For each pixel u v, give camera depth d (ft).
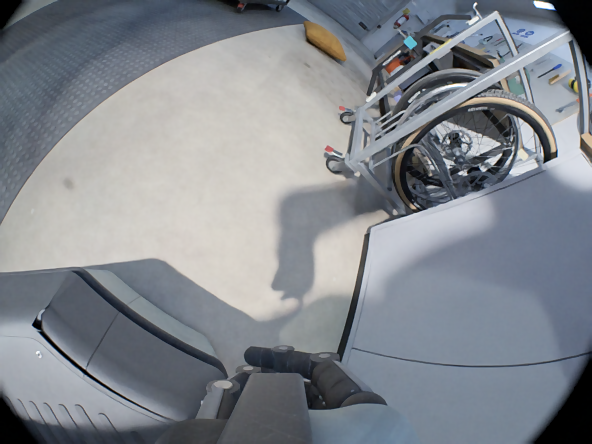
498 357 0.445
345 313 1.796
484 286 0.784
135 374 0.334
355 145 2.072
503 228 0.809
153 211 1.159
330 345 1.584
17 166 0.485
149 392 0.312
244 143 1.748
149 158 1.225
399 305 1.319
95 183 0.942
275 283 1.505
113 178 1.033
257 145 1.825
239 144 1.714
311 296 1.645
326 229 1.982
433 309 1.045
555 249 0.375
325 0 8.192
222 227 1.413
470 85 0.819
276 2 3.144
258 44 2.519
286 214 1.766
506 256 0.717
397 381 0.900
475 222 1.055
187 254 1.215
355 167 2.022
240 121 1.802
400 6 6.721
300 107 2.433
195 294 1.159
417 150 3.488
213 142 1.572
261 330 1.314
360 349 1.347
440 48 1.340
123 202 1.047
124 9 1.228
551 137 0.518
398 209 2.278
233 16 2.505
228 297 1.275
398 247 1.672
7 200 0.407
